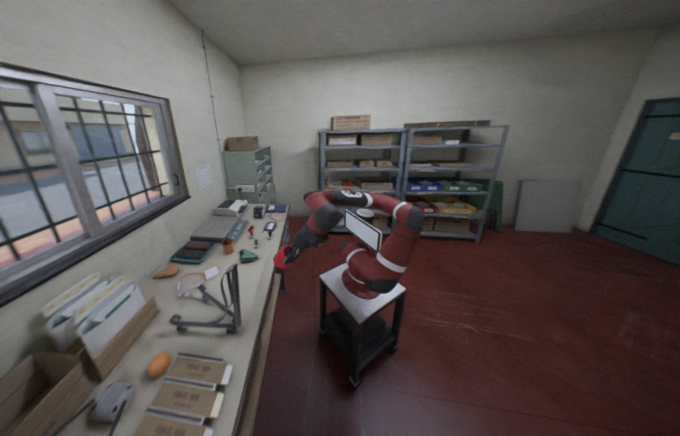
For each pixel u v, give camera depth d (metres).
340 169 2.034
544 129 2.032
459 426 0.799
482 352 1.055
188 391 0.508
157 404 0.485
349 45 1.881
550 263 1.702
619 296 1.362
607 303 1.313
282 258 0.654
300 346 1.113
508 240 2.055
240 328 0.683
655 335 1.110
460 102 2.081
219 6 1.237
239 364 0.577
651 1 1.332
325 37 1.701
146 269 0.965
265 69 2.295
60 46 0.646
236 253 1.105
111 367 0.572
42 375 0.529
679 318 1.200
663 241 1.685
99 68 0.766
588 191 2.127
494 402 0.864
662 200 1.692
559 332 1.142
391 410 0.850
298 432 0.797
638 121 1.806
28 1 0.573
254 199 1.884
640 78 1.793
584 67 1.845
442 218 2.086
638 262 1.680
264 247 1.154
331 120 2.185
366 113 2.257
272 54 2.041
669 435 0.759
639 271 1.580
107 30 0.800
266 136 2.522
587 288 1.436
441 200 2.252
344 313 1.076
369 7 1.297
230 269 0.587
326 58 2.163
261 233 1.313
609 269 1.611
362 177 2.370
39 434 0.421
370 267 0.742
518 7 1.352
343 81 2.201
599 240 2.005
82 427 0.462
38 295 0.581
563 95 1.928
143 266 0.948
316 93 2.281
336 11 1.330
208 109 1.601
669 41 1.646
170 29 1.172
